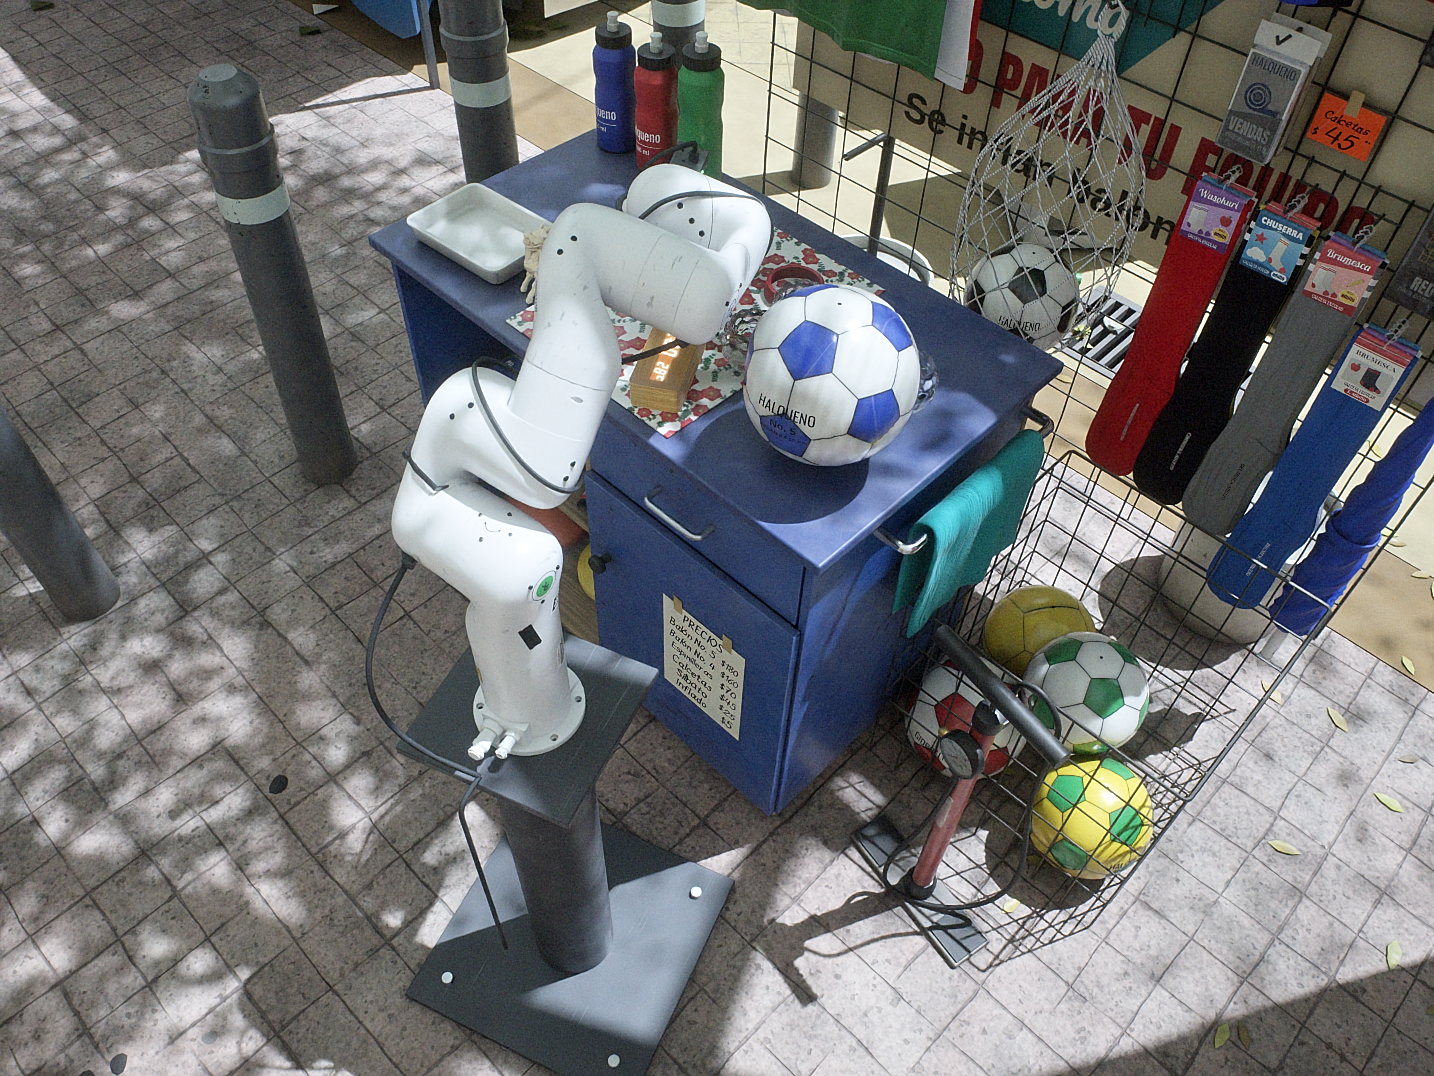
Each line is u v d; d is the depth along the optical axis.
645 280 0.972
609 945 1.766
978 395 1.520
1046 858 1.809
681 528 1.469
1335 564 1.740
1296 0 1.279
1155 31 1.609
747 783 1.845
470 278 1.657
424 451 1.025
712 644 1.645
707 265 0.973
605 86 1.804
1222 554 1.796
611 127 1.854
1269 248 1.561
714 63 1.640
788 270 1.661
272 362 2.181
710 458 1.427
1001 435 1.607
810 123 3.097
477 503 1.030
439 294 1.650
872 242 2.246
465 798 1.171
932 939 1.809
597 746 1.225
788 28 3.919
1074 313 1.784
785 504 1.380
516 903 1.826
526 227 1.730
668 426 1.459
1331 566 1.746
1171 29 1.591
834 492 1.395
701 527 1.501
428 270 1.668
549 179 1.837
